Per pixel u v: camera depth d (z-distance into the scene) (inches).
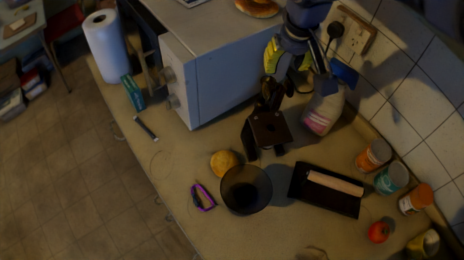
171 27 20.53
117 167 61.69
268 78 21.60
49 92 71.30
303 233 23.56
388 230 21.99
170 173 25.40
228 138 27.93
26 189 55.01
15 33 43.96
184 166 25.90
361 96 27.36
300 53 13.52
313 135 29.10
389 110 24.87
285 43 13.14
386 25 19.82
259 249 22.54
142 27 22.49
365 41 21.83
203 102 24.47
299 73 33.47
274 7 21.93
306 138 28.82
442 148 20.54
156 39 20.74
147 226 55.53
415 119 22.35
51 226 51.76
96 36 23.16
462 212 20.21
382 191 25.40
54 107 68.63
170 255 52.93
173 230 55.75
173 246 53.99
